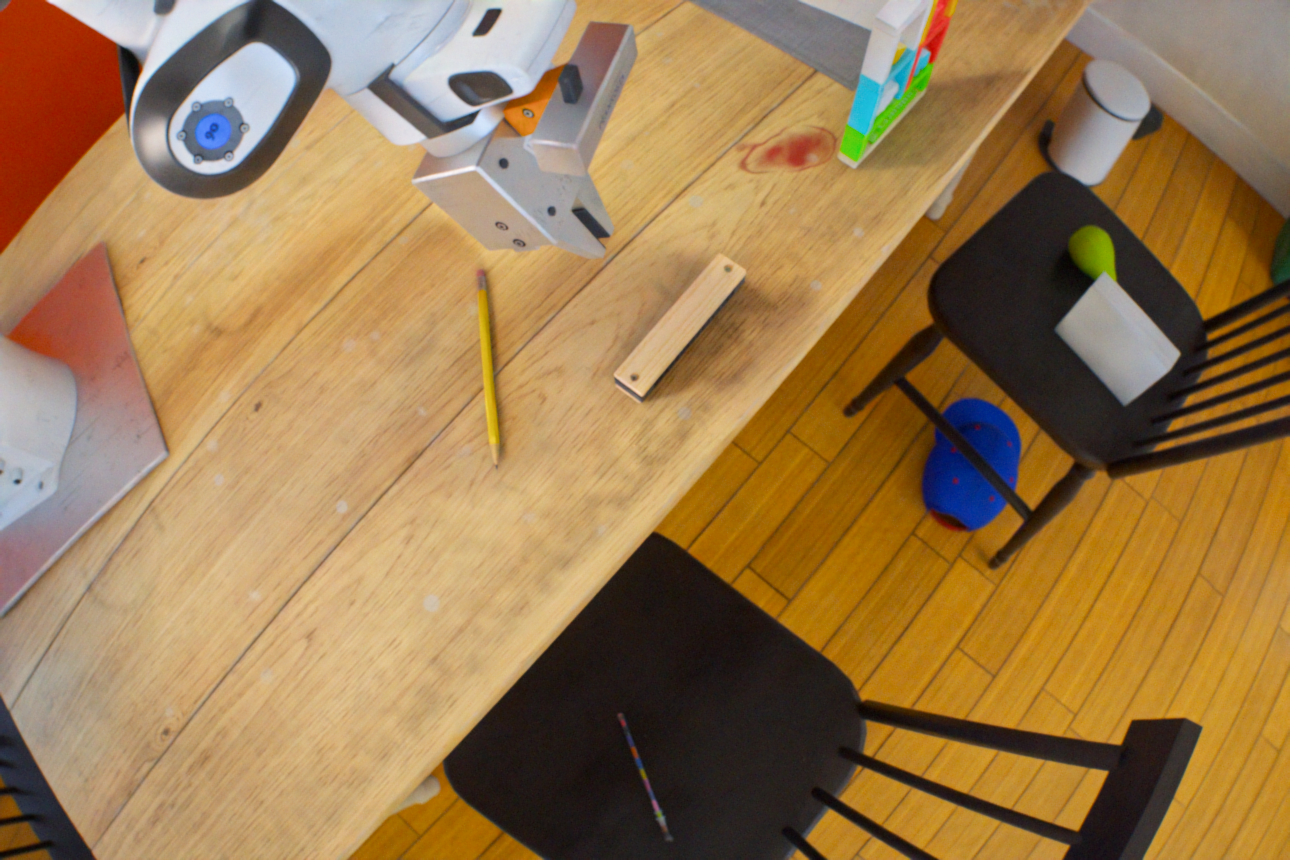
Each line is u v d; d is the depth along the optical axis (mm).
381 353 623
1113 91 1356
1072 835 377
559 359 618
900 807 1148
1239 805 1075
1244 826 1054
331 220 674
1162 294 984
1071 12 782
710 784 776
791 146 690
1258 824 1050
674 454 588
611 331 625
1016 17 771
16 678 509
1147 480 1340
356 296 643
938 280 991
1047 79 1722
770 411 1408
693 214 664
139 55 341
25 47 847
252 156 311
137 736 500
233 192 334
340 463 589
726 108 709
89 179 722
